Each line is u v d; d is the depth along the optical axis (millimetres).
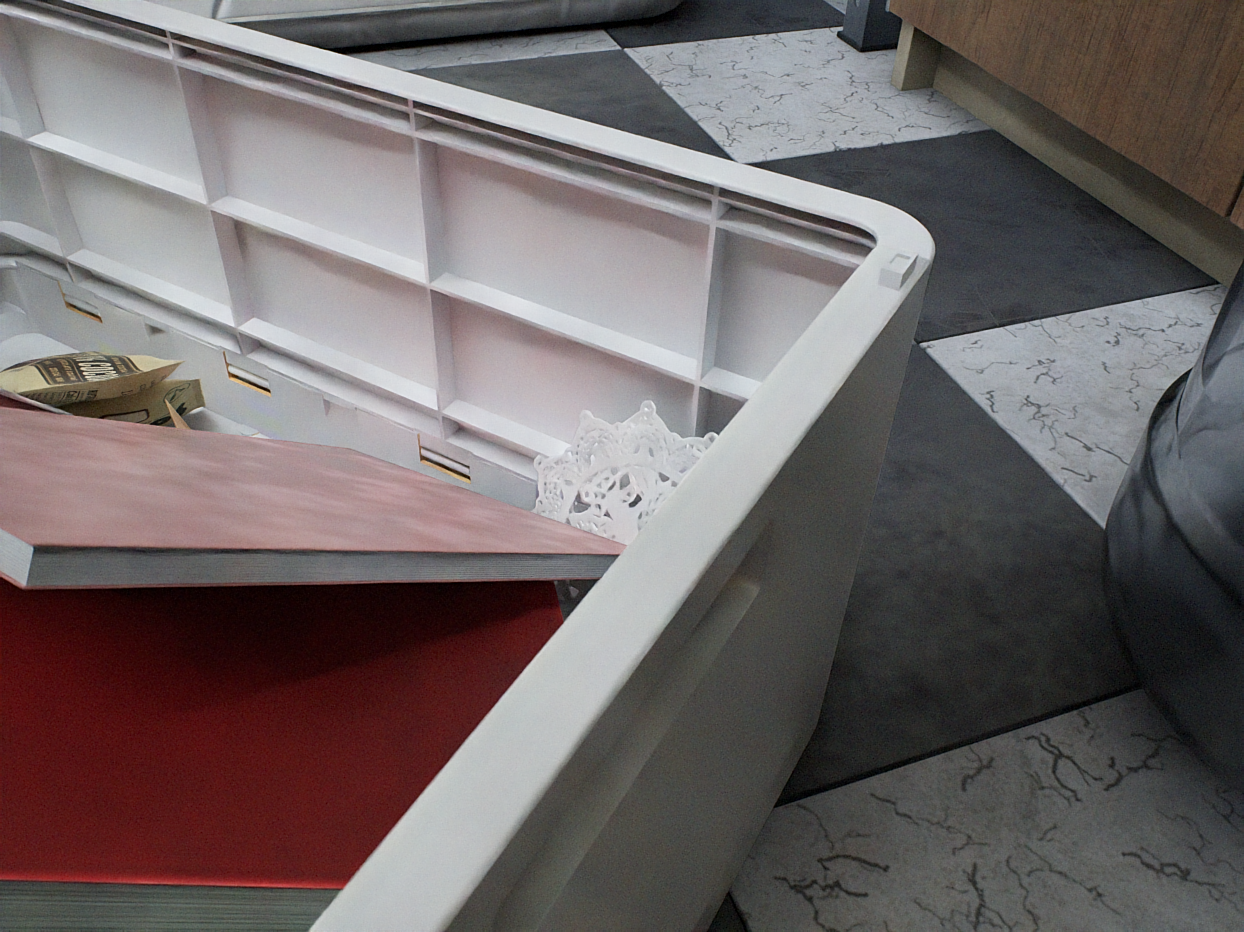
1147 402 605
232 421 549
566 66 958
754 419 237
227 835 260
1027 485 548
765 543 242
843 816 402
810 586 307
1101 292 694
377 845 275
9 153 537
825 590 332
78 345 588
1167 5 643
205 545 246
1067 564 506
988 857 392
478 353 443
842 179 806
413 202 414
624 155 337
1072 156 808
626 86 928
